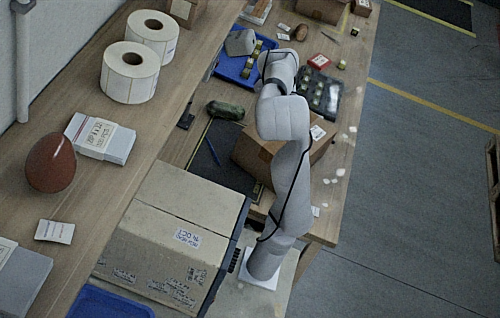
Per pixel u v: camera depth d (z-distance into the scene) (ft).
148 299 5.020
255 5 8.342
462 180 11.412
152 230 4.468
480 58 15.232
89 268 2.901
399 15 15.638
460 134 12.509
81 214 3.109
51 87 3.714
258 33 7.988
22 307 2.570
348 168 6.720
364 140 11.408
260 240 5.118
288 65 4.385
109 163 3.412
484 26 16.677
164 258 4.520
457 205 10.842
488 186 11.469
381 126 11.893
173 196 4.762
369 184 10.548
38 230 2.941
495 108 13.679
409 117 12.408
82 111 3.644
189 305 4.880
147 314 4.836
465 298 9.304
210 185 4.962
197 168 6.027
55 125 3.498
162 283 4.766
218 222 4.707
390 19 15.326
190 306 4.886
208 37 4.608
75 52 4.018
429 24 15.773
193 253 4.429
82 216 3.102
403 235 9.890
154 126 3.734
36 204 3.073
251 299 5.314
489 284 9.669
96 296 4.847
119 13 4.488
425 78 13.728
